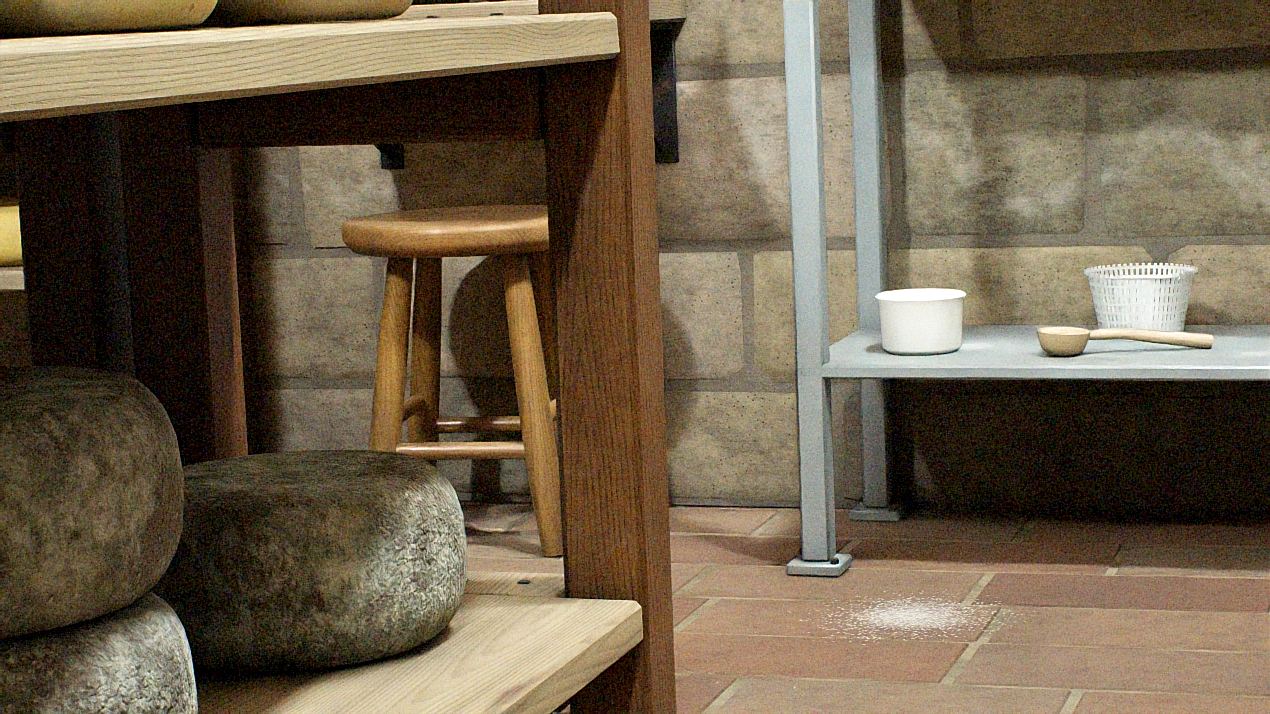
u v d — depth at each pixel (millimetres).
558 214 1517
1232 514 2877
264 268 3187
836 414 2998
